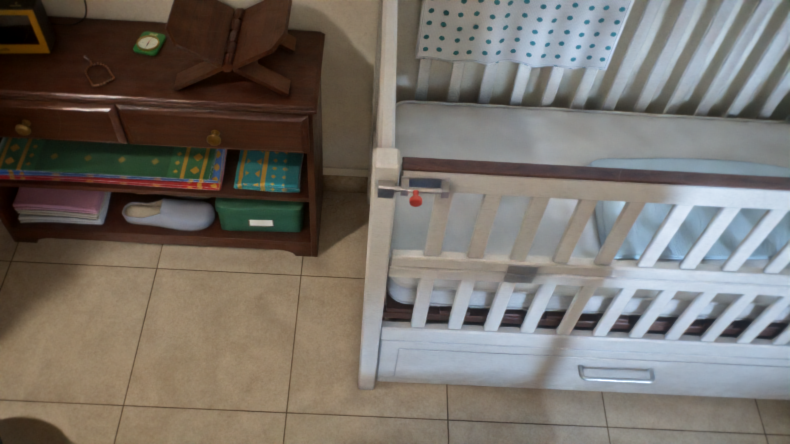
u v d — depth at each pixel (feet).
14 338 6.584
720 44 6.054
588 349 5.774
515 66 6.313
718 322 5.364
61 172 6.278
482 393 6.498
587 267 4.763
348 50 6.219
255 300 6.935
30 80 5.483
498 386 6.402
